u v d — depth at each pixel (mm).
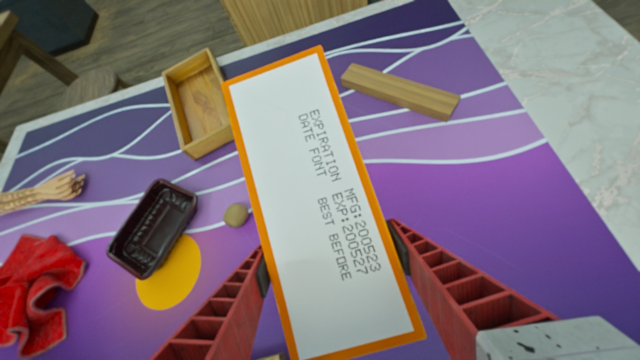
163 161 660
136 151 698
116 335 498
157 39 2468
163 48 2380
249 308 103
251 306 105
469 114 517
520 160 458
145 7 2796
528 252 399
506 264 400
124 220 610
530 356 51
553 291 373
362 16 713
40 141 820
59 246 597
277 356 393
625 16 1427
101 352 491
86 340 508
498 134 487
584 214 403
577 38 532
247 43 1067
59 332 524
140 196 629
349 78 596
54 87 2546
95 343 501
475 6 632
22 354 503
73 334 520
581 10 558
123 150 712
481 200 446
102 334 506
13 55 1413
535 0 597
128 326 500
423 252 111
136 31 2626
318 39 714
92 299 543
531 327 57
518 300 71
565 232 399
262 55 741
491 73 544
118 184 663
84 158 736
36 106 2477
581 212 405
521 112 494
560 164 440
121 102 806
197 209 575
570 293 368
